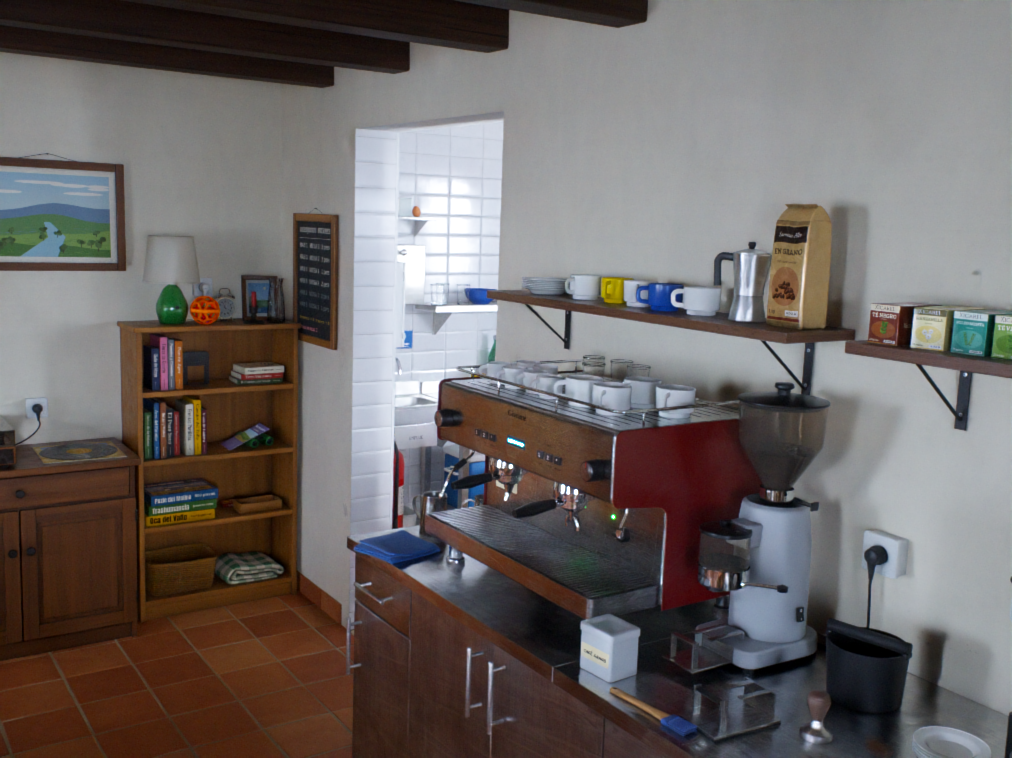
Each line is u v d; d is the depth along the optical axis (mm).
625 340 2913
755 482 2401
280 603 4867
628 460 2175
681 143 2685
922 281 2128
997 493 2019
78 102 4413
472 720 2492
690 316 2443
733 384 2582
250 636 4483
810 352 2364
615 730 2035
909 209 2144
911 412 2166
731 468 2350
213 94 4712
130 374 4515
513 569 2427
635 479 2194
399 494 4793
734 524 2180
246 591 4860
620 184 2895
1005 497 2006
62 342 4511
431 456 5625
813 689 2099
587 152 3011
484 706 2442
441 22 3170
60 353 4513
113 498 4309
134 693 3932
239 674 4116
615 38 2879
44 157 4372
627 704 2002
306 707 3862
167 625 4574
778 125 2415
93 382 4605
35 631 4197
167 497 4602
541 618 2414
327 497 4697
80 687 3968
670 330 2759
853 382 2282
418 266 5271
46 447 4423
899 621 2216
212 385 4700
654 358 2817
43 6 3164
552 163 3154
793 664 2214
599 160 2967
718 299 2474
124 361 4589
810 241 2180
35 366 4466
